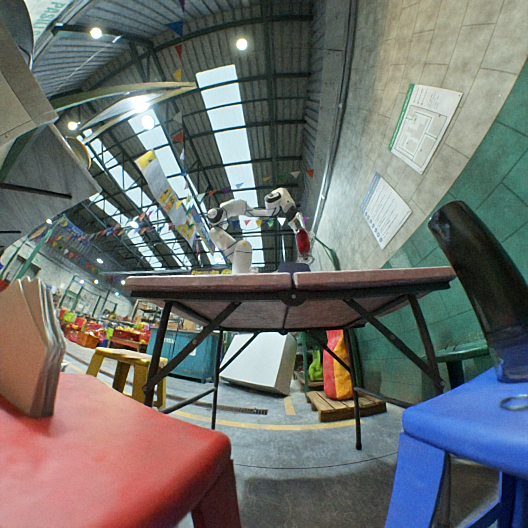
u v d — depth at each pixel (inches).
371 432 22.23
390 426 22.25
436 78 12.57
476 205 14.89
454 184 18.45
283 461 17.58
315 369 66.08
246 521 6.56
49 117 5.23
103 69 59.87
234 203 36.86
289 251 345.28
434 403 3.63
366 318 12.91
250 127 141.80
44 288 3.09
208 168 191.31
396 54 17.40
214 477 2.44
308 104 111.87
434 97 15.23
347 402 36.13
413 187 29.69
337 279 13.62
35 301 2.70
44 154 7.22
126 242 338.69
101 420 2.71
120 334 96.90
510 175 7.92
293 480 12.93
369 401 33.31
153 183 103.44
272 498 9.87
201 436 3.59
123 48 49.73
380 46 19.98
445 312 22.70
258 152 175.50
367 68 29.41
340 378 41.65
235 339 100.63
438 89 13.48
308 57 78.07
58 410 2.05
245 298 14.64
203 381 77.95
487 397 2.12
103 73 63.23
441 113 15.55
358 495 8.27
